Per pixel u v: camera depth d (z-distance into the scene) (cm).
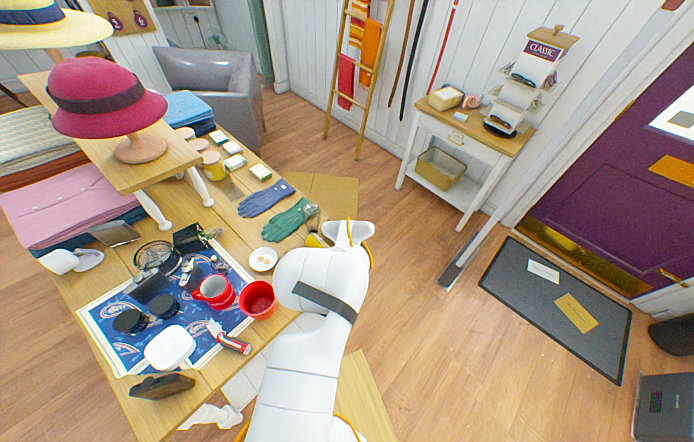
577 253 199.2
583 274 203.7
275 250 100.3
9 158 92.2
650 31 69.3
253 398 135.8
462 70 183.2
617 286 193.7
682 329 165.0
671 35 120.8
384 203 226.5
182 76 207.9
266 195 114.2
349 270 27.9
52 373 135.3
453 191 212.4
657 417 142.2
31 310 151.0
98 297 83.9
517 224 219.1
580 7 133.7
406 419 137.4
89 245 93.9
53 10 87.9
